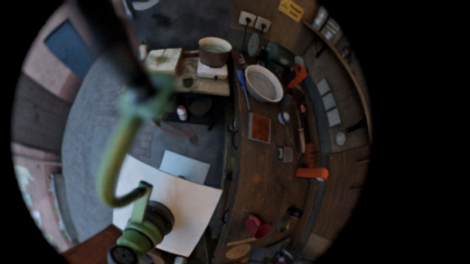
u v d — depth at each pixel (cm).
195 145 125.2
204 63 48.6
